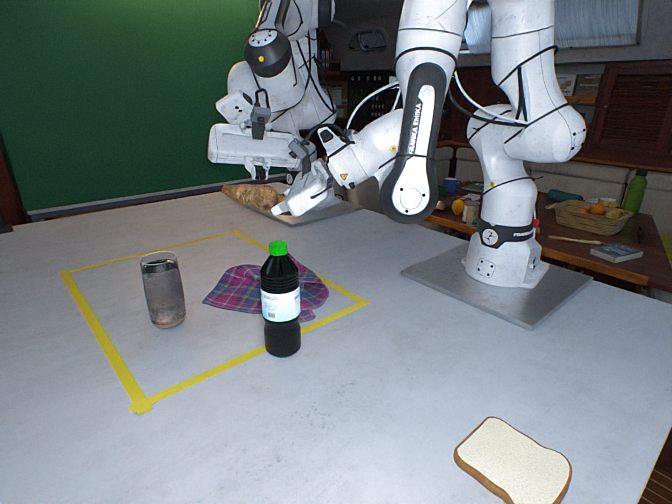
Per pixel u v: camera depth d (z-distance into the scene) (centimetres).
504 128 81.1
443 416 56.1
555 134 72.9
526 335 74.7
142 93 196.9
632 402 58.9
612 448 51.4
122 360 66.9
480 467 47.1
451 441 52.1
